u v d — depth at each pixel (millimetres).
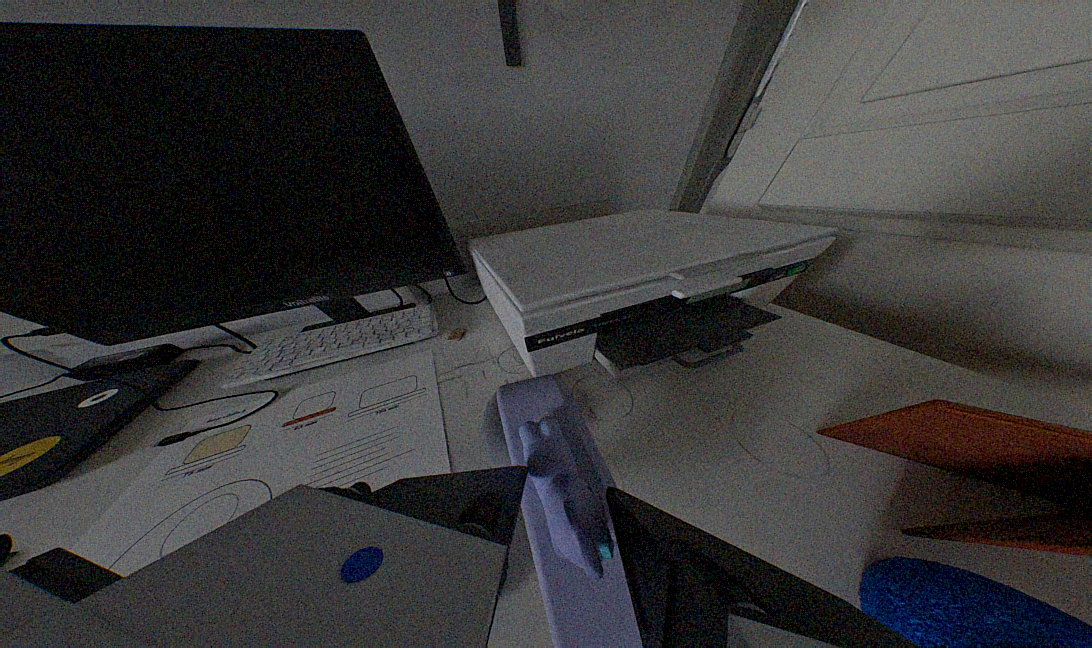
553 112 354
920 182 334
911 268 375
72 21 198
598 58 326
